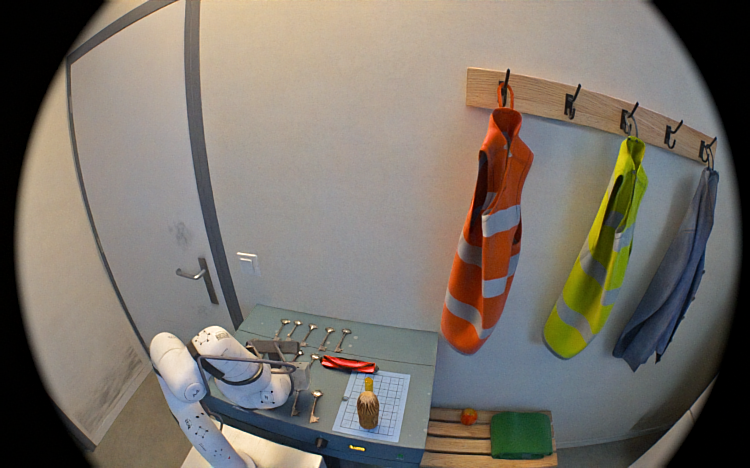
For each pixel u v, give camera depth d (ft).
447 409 4.258
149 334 5.289
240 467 1.951
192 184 3.309
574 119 2.220
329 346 3.404
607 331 3.191
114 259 4.435
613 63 1.918
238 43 2.482
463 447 3.661
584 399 3.837
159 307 4.669
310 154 2.921
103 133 3.223
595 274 2.621
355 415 2.631
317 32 2.354
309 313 3.883
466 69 2.304
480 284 2.882
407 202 2.968
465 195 2.825
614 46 1.835
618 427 4.138
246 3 2.265
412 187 2.890
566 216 2.697
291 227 3.341
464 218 2.929
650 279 2.752
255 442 2.534
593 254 2.428
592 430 4.237
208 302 4.215
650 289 2.581
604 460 4.030
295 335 3.528
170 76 2.704
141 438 4.328
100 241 4.334
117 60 2.653
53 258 3.401
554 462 3.198
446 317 3.136
